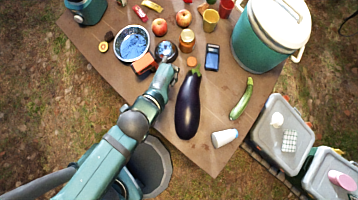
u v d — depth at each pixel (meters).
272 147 1.125
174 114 0.702
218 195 1.497
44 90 1.621
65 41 1.727
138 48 0.804
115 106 1.617
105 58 0.798
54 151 1.511
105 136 0.326
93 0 0.687
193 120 0.657
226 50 0.816
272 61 0.617
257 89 0.788
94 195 0.253
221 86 0.786
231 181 1.521
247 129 0.756
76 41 0.813
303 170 1.182
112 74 0.785
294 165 1.100
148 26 0.829
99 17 0.805
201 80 0.789
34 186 0.406
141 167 1.289
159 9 0.835
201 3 0.859
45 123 1.558
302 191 1.290
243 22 0.607
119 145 0.325
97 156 0.297
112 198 0.500
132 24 0.830
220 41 0.823
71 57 1.691
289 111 1.171
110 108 1.612
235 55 0.783
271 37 0.493
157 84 0.454
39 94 1.612
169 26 0.830
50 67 1.669
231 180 1.522
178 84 0.783
